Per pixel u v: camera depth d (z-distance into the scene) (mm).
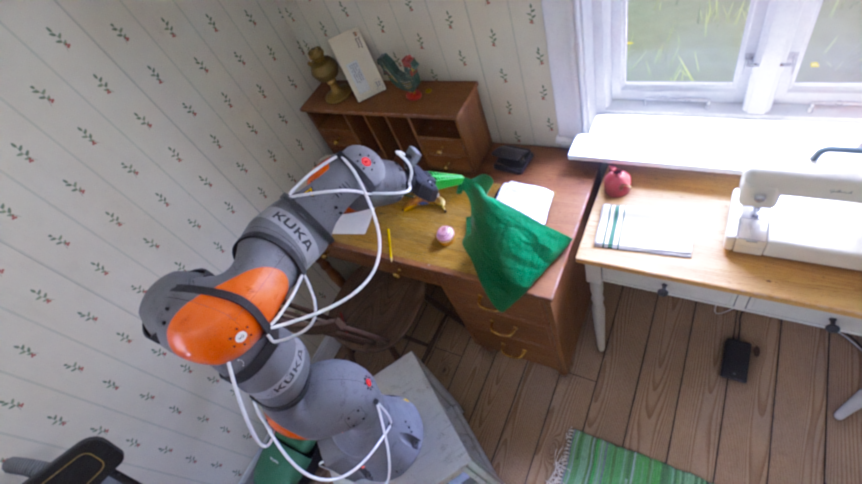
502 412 1856
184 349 669
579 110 1439
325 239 860
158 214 1415
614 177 1367
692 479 1528
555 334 1488
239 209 1662
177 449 1620
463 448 1242
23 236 1139
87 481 1035
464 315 1708
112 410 1402
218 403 1736
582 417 1752
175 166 1434
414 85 1498
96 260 1290
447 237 1455
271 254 764
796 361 1640
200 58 1440
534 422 1796
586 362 1870
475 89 1504
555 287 1279
